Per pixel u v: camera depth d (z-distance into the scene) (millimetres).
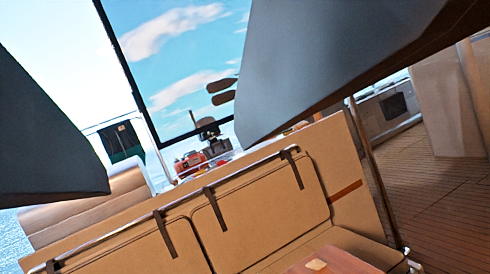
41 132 60
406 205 2138
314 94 60
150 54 1246
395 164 2994
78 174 69
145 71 1242
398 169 2839
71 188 63
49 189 55
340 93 59
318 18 55
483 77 1819
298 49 62
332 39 52
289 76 67
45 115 64
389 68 52
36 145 56
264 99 80
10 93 54
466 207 1834
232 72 1373
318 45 56
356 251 1097
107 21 1174
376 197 2453
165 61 1251
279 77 71
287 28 64
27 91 61
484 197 1863
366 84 60
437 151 2744
